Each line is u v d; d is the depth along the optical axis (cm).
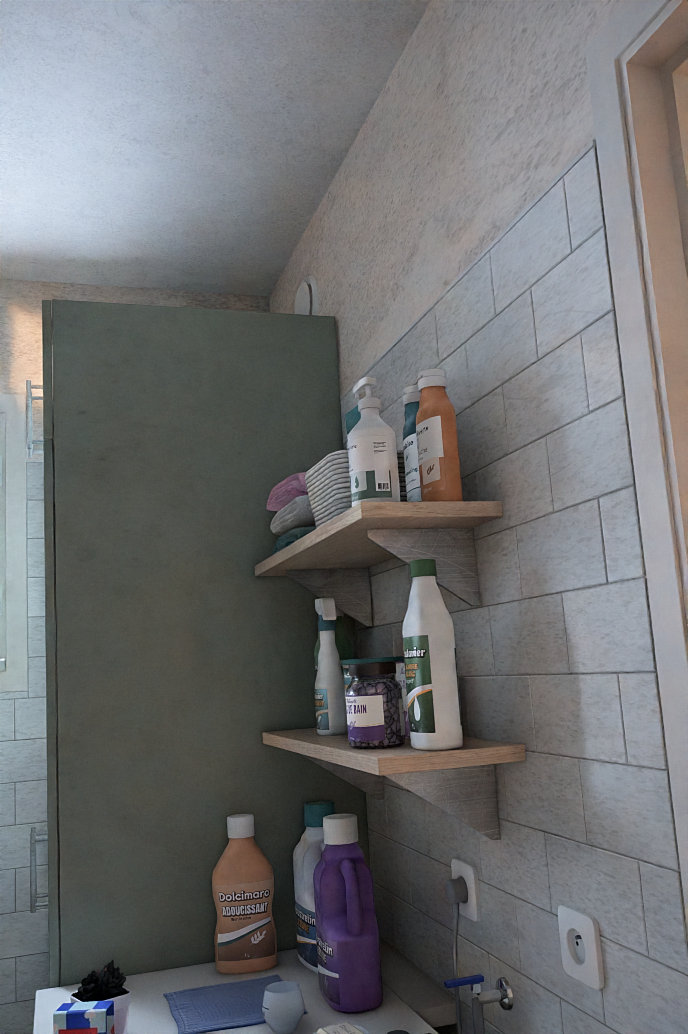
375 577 176.1
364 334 182.3
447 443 125.9
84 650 171.3
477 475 133.2
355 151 186.3
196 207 209.5
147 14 147.8
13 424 233.6
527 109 119.2
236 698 178.4
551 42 113.3
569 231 109.1
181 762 173.2
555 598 112.9
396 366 164.0
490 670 130.0
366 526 126.3
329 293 204.9
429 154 150.1
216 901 162.8
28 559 229.0
